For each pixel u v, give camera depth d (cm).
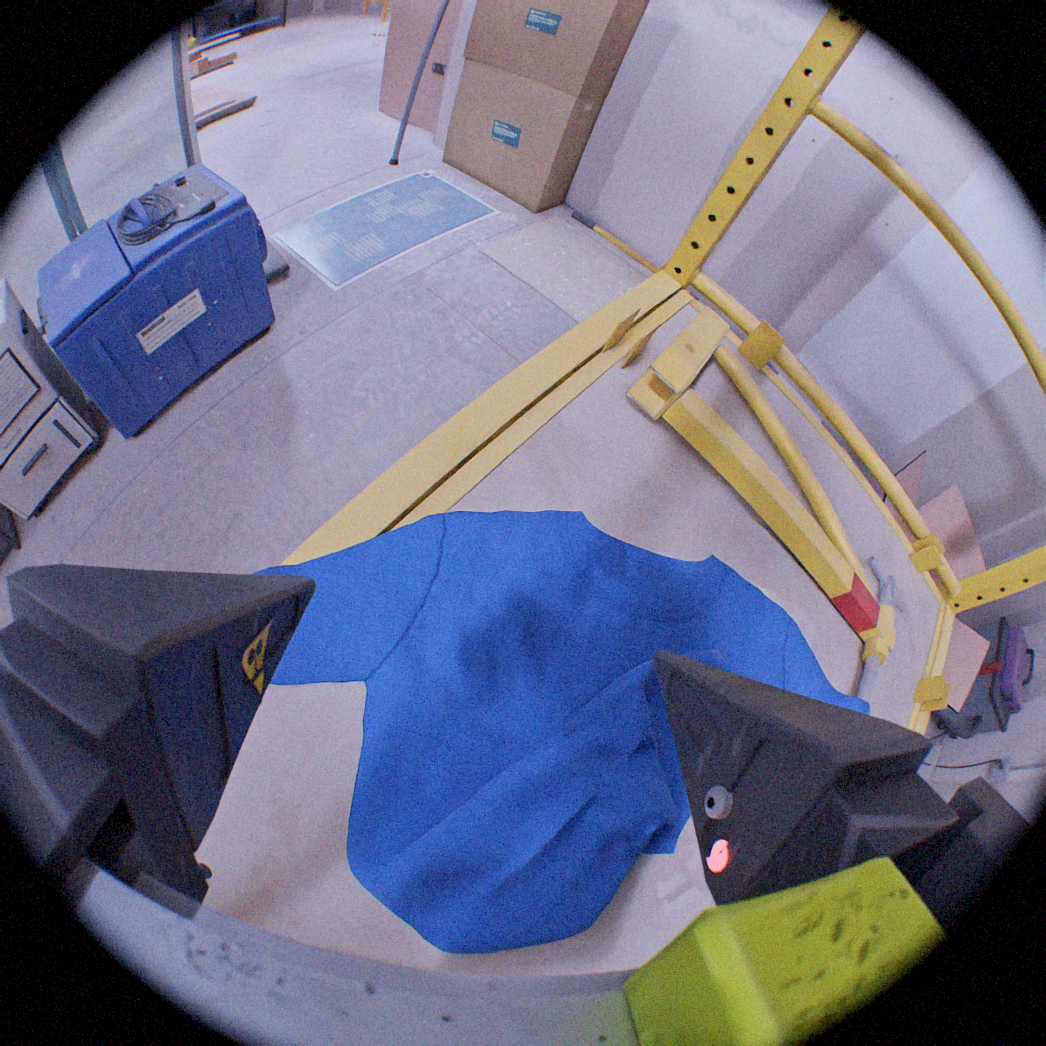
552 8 84.1
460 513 37.6
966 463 118.3
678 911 29.3
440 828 27.6
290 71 212.9
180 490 102.3
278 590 7.1
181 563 96.6
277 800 26.7
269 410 115.9
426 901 26.0
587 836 29.1
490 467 39.7
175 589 5.0
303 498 110.5
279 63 222.3
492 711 32.8
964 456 117.8
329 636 31.9
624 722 31.9
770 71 77.1
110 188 70.7
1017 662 93.0
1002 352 81.8
